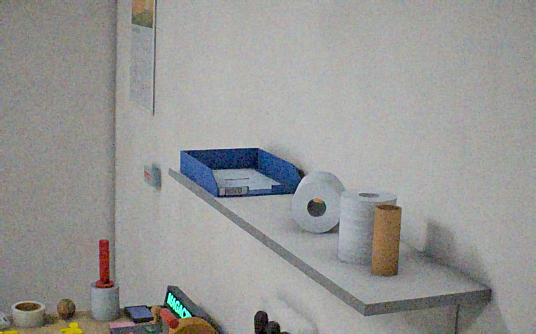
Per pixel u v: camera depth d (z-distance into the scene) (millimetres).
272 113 2273
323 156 2024
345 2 1899
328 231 1777
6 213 3691
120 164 3722
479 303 1502
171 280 3126
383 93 1773
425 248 1654
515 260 1410
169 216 3114
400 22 1702
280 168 2178
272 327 2154
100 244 2908
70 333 2796
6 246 3714
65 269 3820
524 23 1365
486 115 1469
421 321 1673
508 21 1401
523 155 1384
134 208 3542
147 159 3341
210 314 2766
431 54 1611
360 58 1851
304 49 2091
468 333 1533
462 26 1518
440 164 1600
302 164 2125
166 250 3165
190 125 2867
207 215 2752
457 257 1560
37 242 3758
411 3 1663
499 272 1449
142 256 3464
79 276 3847
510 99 1408
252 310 2448
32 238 3748
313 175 1810
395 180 1745
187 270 2956
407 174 1704
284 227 1795
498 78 1434
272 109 2273
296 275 2179
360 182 1873
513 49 1394
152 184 3292
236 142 2507
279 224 1815
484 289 1464
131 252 3617
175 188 3037
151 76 3226
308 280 2118
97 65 3719
